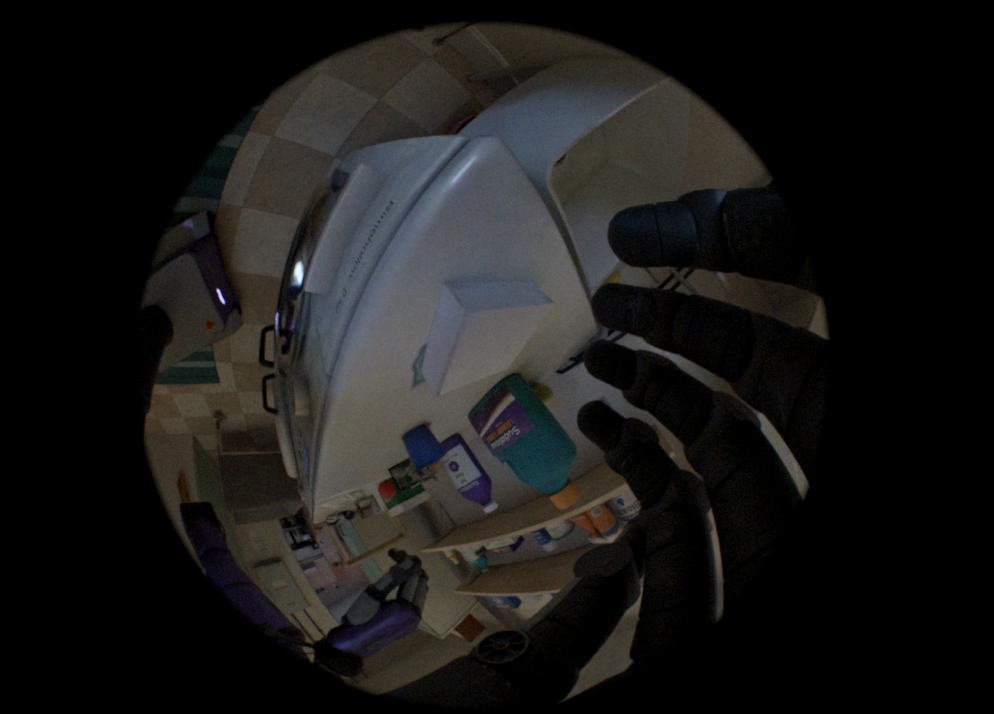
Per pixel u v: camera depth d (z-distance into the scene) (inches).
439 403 12.20
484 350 6.94
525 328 7.46
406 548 41.91
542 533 27.19
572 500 13.12
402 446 14.93
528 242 5.76
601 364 4.06
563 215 10.47
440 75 10.46
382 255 4.38
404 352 6.68
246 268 18.69
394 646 28.91
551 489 13.69
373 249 4.52
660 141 8.76
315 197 7.95
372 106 11.76
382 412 8.92
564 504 13.18
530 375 20.67
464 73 11.02
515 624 29.07
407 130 18.45
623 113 8.38
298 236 7.82
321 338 6.96
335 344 5.95
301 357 13.33
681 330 2.11
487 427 16.44
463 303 5.04
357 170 3.99
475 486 19.39
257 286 22.58
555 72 5.05
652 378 3.18
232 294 17.65
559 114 5.96
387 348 6.02
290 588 25.77
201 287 9.13
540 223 5.29
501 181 3.57
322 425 7.47
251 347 28.75
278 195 14.81
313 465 10.89
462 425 20.80
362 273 4.82
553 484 13.49
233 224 11.79
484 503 19.44
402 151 4.40
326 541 123.48
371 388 7.04
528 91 6.93
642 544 2.28
